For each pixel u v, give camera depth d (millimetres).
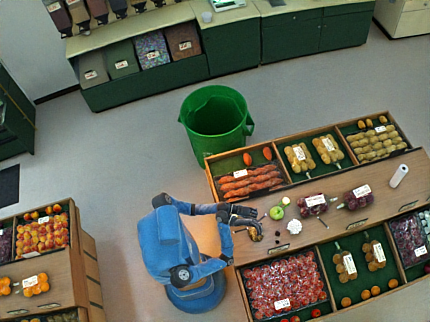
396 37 4030
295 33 3802
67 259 2598
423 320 2668
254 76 4257
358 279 2300
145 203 3763
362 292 2232
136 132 4203
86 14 3373
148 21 3725
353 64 4082
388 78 3892
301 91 4028
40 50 4004
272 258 2450
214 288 3061
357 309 2876
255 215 2175
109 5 3639
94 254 3419
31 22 3608
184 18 3631
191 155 3914
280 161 2762
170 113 4233
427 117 3549
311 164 2688
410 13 3648
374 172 2425
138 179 3909
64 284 2514
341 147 2769
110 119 4378
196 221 3565
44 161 4299
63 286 2508
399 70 3918
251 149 2913
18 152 4287
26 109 4437
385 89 3828
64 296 2472
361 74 3990
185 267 2024
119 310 3311
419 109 3617
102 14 3424
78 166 4153
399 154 2428
